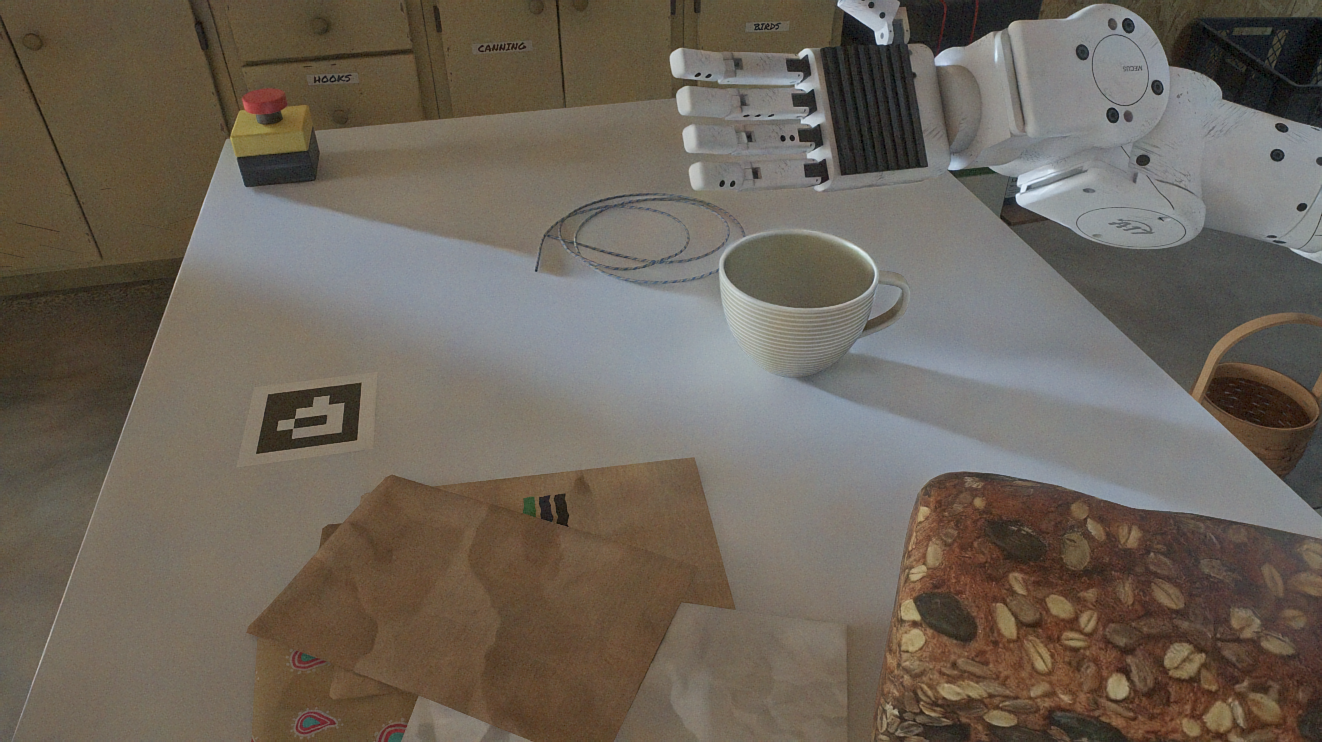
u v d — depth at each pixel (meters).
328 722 0.460
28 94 1.862
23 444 1.767
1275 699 0.337
